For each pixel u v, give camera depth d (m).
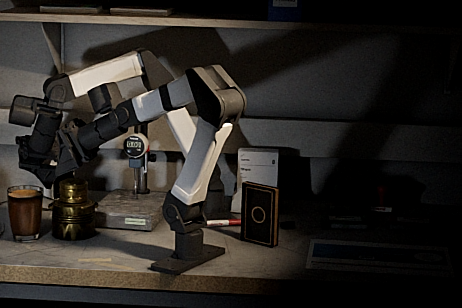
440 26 2.502
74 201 2.375
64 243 2.351
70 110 2.825
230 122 2.150
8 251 2.281
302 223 2.566
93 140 2.326
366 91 2.777
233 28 2.774
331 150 2.766
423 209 2.728
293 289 2.149
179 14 2.667
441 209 2.732
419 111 2.776
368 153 2.759
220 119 2.096
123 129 2.318
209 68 2.161
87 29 2.807
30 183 2.907
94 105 2.318
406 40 2.742
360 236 2.466
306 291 2.147
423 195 2.820
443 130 2.730
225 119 2.107
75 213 2.362
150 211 2.485
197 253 2.219
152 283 2.172
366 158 2.762
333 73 2.775
